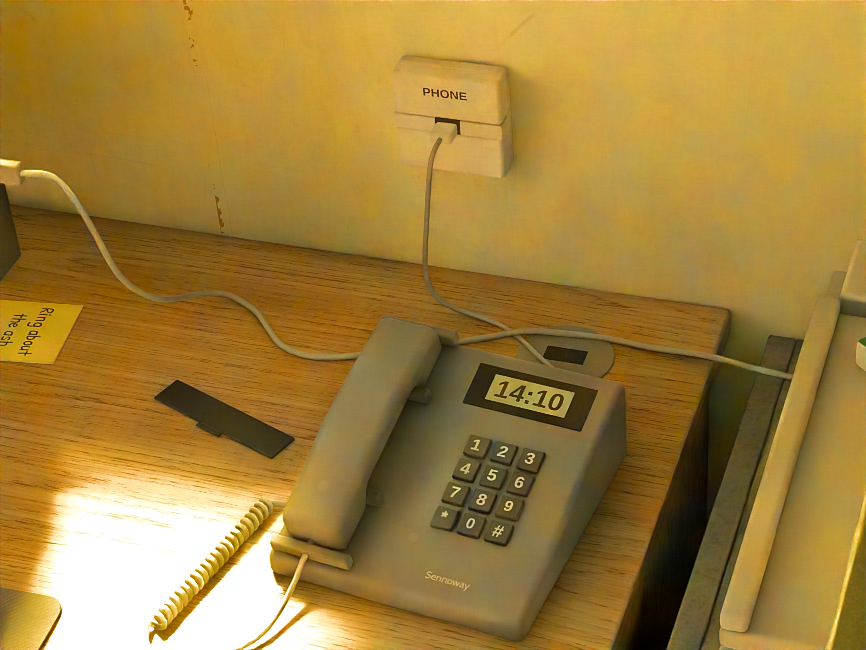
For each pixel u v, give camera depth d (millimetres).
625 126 1546
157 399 1571
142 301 1673
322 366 1591
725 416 1690
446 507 1398
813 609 1126
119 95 1689
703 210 1570
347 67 1596
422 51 1564
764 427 1530
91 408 1571
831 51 1450
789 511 1187
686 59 1493
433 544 1386
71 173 1760
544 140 1578
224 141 1683
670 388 1542
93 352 1625
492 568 1367
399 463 1430
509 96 1557
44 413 1570
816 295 1585
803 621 1119
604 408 1426
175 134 1695
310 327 1631
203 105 1667
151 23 1632
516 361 1465
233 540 1429
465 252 1672
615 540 1420
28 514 1482
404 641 1360
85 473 1513
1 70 1714
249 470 1503
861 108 1471
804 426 1229
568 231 1625
